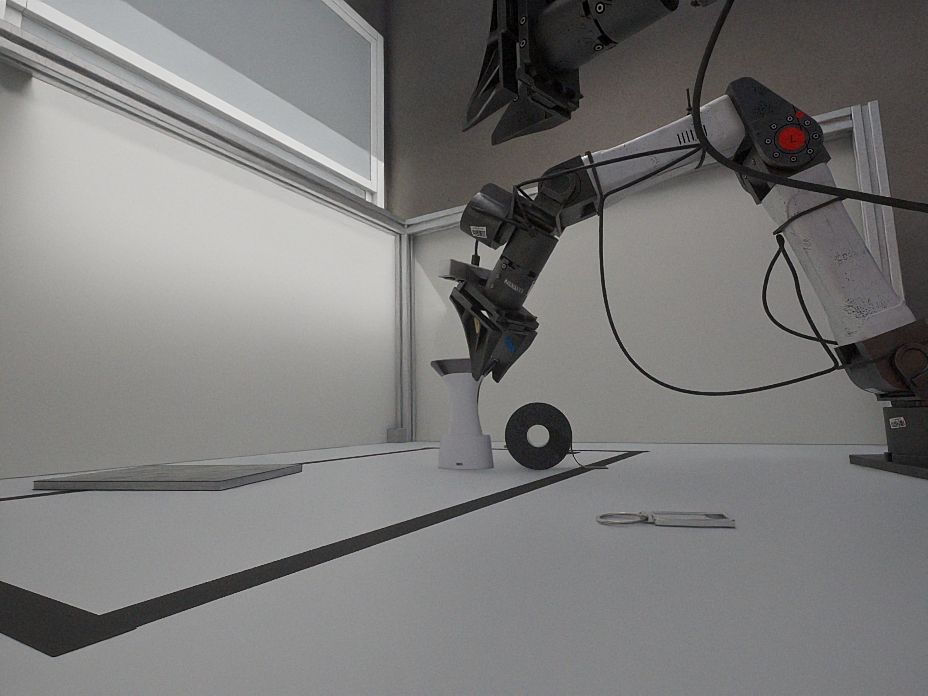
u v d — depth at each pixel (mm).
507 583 225
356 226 1346
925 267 1104
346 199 1276
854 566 237
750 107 592
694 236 1113
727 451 863
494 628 178
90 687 145
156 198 905
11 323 717
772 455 776
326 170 1665
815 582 217
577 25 431
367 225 1384
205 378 954
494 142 554
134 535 336
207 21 1324
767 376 1018
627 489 480
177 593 221
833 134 980
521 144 1634
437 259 1448
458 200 1735
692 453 841
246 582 234
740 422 1034
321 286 1222
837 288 570
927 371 522
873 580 218
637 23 416
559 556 264
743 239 1064
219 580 237
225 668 154
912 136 1137
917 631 168
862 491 439
